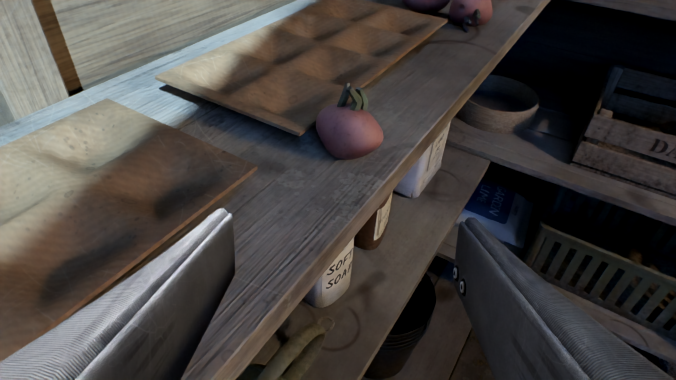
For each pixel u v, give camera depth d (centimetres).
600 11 116.0
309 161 30.6
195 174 27.3
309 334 53.1
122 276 22.5
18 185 25.9
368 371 105.4
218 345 19.8
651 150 84.9
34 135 28.4
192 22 50.1
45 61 33.8
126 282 6.4
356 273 70.9
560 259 110.3
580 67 125.8
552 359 5.3
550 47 127.2
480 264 8.3
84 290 19.4
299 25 46.6
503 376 6.9
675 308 99.5
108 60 43.0
